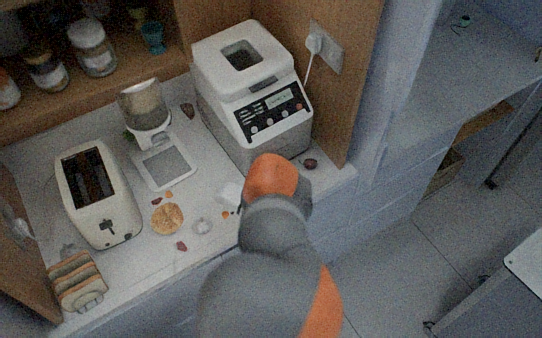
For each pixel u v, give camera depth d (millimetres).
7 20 989
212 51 1308
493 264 2247
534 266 1326
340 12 1069
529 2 1750
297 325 634
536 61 1743
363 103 1246
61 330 1192
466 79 1700
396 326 2079
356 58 1096
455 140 1900
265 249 787
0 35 992
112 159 1272
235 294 628
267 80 1267
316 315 645
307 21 1223
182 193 1422
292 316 632
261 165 985
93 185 1216
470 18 1848
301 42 1306
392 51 1039
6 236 1088
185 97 1625
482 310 1575
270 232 792
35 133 1403
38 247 1318
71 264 1194
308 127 1381
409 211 2244
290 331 633
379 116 1205
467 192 2477
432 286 2183
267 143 1307
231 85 1234
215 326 645
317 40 1182
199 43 1327
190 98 1642
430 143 1663
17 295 999
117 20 1109
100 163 1282
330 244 1920
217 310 637
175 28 1001
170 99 1591
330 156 1483
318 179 1452
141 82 1019
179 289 1381
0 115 939
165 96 1568
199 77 1320
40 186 1438
